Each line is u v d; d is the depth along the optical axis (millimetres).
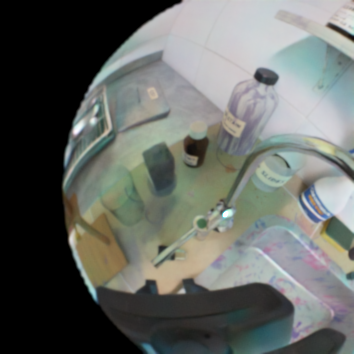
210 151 384
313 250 377
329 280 395
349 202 416
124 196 250
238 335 81
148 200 274
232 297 134
